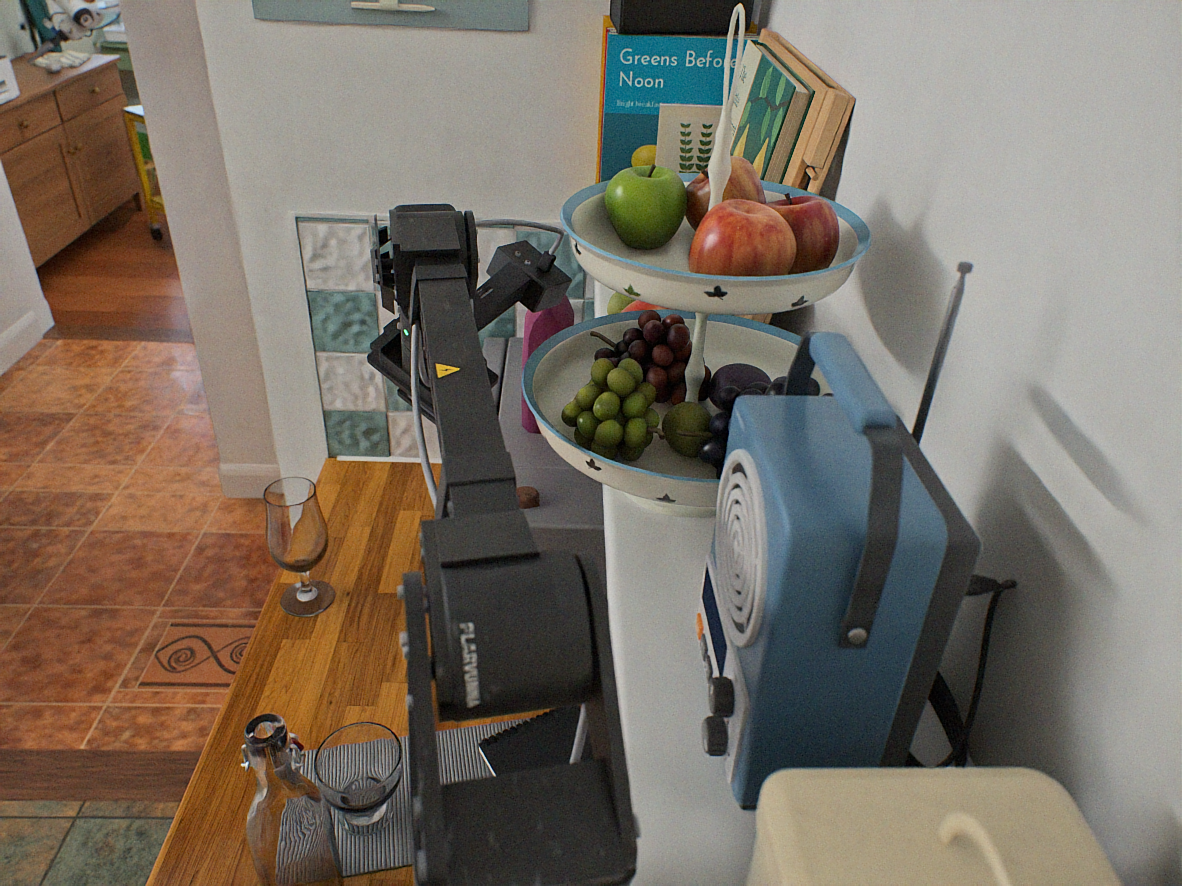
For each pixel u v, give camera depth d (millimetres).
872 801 325
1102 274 398
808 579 385
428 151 1216
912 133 619
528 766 971
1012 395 472
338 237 1273
